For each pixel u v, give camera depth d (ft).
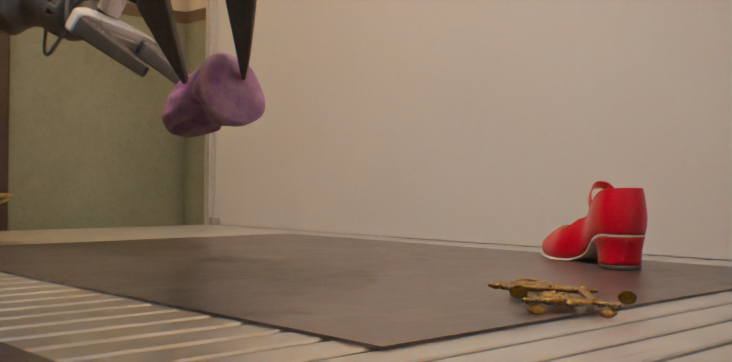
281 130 6.294
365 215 5.647
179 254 3.942
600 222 3.405
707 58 4.018
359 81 5.708
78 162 6.818
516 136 4.790
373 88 5.612
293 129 6.195
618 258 3.360
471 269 3.355
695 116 4.055
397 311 2.245
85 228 6.174
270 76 6.398
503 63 4.863
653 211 4.199
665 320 2.184
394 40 5.482
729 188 3.934
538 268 3.415
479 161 4.975
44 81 6.638
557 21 4.610
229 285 2.780
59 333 1.948
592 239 3.509
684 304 2.479
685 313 2.305
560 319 2.176
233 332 1.963
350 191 5.754
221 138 6.840
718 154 3.973
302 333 1.947
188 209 7.408
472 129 5.015
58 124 6.711
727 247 3.937
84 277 2.978
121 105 7.069
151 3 3.293
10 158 6.461
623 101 4.324
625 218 3.333
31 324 2.053
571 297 2.301
